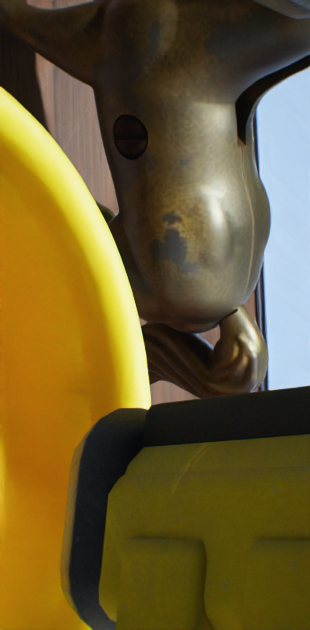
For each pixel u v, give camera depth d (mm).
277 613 62
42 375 202
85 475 78
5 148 178
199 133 268
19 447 206
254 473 67
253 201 279
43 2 322
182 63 262
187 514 70
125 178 276
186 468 72
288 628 62
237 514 67
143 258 277
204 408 73
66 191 184
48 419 203
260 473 67
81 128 332
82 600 76
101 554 76
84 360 197
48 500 201
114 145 276
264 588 63
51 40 275
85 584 76
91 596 76
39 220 188
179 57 262
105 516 76
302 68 263
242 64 260
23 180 183
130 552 73
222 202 273
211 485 69
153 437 77
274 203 397
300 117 410
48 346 200
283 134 402
